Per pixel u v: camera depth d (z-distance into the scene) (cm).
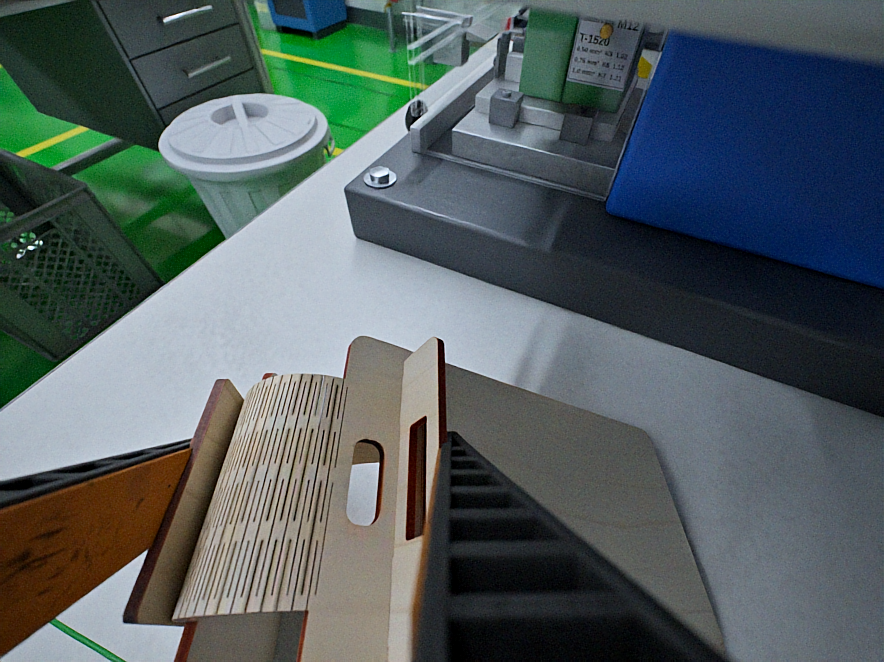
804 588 16.9
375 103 245.0
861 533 18.4
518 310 26.4
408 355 13.9
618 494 16.1
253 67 139.5
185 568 9.7
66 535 6.9
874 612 16.4
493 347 24.4
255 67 140.0
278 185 109.8
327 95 250.3
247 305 26.0
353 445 10.9
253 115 118.0
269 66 277.9
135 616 8.1
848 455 20.7
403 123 43.0
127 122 124.6
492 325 25.5
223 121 114.5
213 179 101.4
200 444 10.3
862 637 15.9
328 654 8.2
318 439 10.5
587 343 24.8
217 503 9.8
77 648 15.0
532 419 15.5
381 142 40.2
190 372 22.7
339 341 24.4
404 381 13.0
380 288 27.3
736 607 16.4
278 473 9.8
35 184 128.5
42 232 151.7
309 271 28.2
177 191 180.1
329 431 10.9
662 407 22.2
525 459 14.1
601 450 17.1
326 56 293.5
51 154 196.7
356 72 275.6
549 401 17.3
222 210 113.6
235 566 8.5
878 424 21.9
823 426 21.7
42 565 6.5
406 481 10.7
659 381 23.2
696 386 23.1
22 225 103.9
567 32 25.8
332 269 28.4
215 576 8.5
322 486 9.9
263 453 10.1
